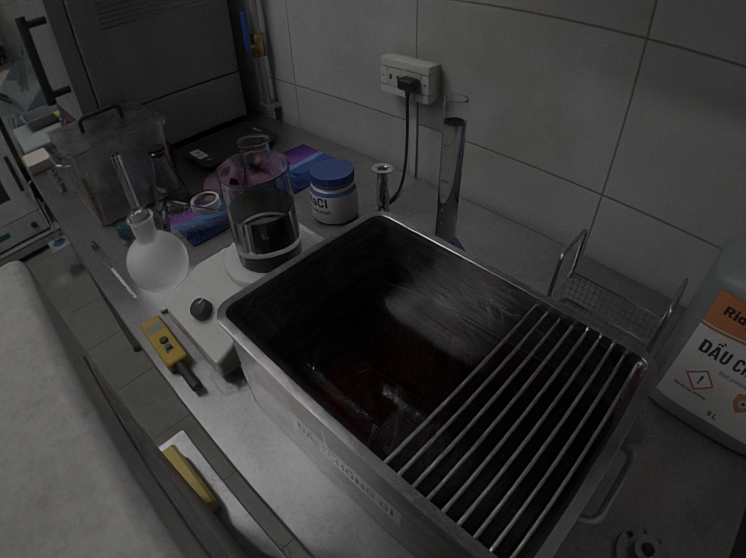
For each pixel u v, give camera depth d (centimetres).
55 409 14.5
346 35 89.0
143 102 100.0
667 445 48.5
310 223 84.5
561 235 77.7
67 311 192.2
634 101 56.6
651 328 62.4
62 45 80.6
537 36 61.7
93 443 13.6
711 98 48.9
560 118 66.4
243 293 46.3
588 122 63.3
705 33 45.5
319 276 53.9
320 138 112.4
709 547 39.1
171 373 59.3
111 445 13.9
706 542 39.5
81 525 11.5
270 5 100.4
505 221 83.3
